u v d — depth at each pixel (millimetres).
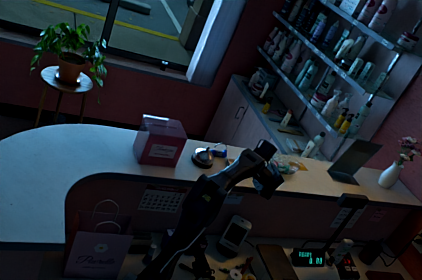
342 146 2509
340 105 2419
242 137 2966
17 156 1171
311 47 2558
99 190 1355
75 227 1225
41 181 1128
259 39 3278
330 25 2773
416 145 2078
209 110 3542
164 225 1555
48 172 1167
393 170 1927
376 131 2305
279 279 1468
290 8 2948
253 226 1726
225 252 1596
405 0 2252
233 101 3167
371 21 2172
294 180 1685
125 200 1419
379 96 2313
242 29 3180
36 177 1133
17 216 1002
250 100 2926
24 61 2820
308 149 2416
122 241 1227
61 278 1249
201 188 1144
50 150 1247
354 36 2557
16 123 2976
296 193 1618
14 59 2792
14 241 942
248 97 2958
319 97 2455
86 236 1177
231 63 3331
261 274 1517
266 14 3166
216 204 1126
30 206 1042
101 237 1195
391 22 2315
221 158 1601
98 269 1272
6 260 982
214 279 1476
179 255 1199
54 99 3051
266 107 2801
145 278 1199
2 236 940
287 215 1753
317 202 1763
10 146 1193
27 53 2794
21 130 2934
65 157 1248
